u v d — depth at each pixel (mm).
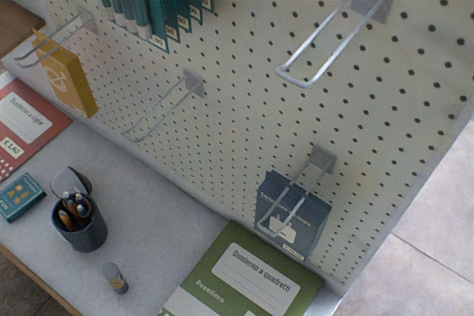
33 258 935
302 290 863
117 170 1039
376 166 542
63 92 770
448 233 1632
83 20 727
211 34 556
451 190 1718
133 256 938
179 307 846
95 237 908
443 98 414
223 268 884
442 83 404
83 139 1080
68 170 962
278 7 459
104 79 845
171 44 625
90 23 720
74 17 710
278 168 686
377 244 667
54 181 1001
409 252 1596
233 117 662
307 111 548
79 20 741
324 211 551
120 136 1010
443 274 1557
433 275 1556
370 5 390
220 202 924
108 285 908
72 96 757
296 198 571
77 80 715
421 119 448
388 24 395
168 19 476
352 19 414
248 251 901
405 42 397
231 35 535
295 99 546
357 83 466
